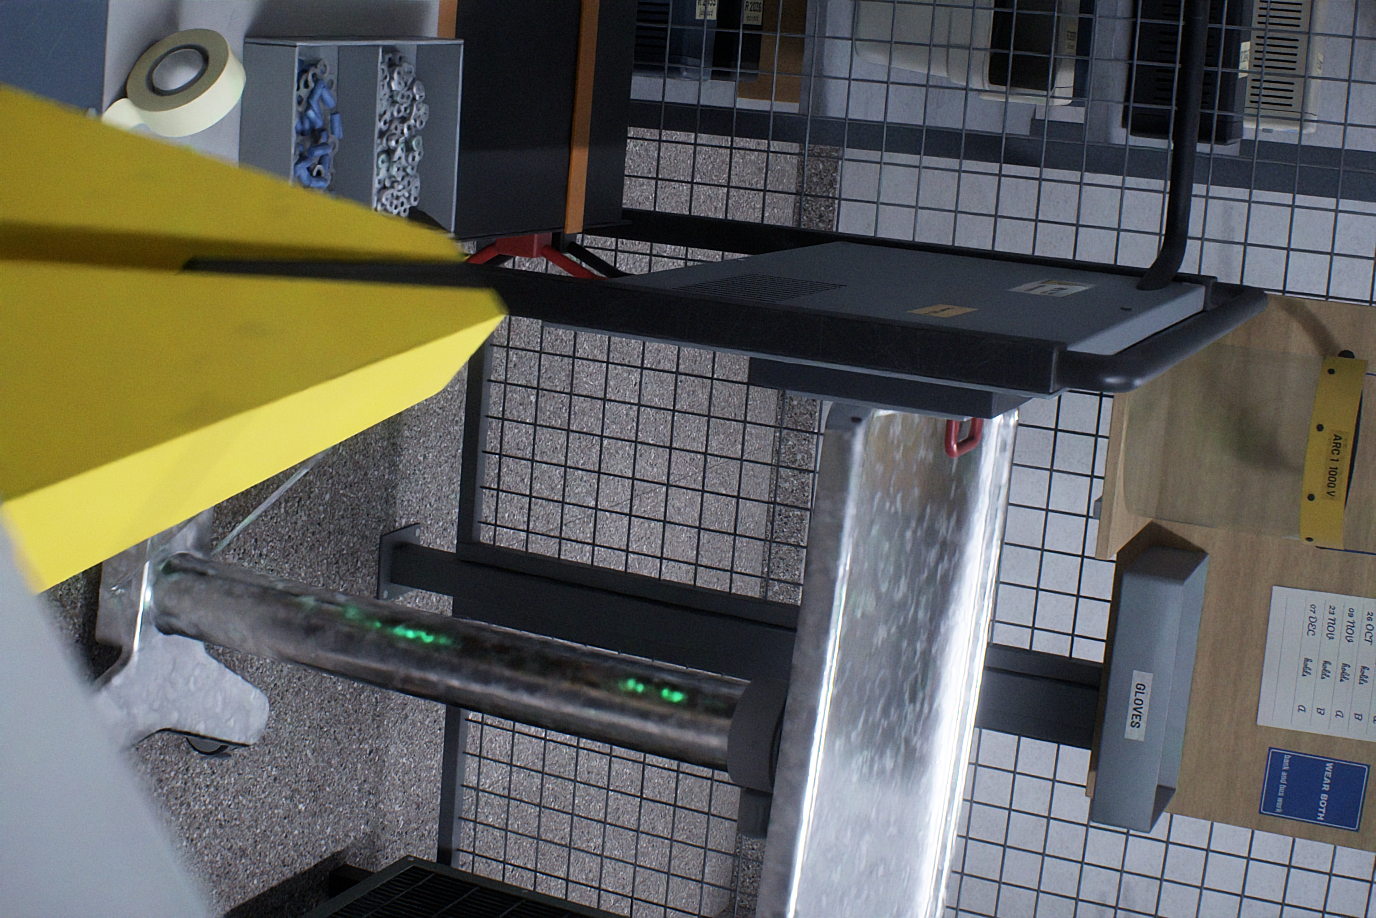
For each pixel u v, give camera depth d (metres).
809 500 4.041
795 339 1.306
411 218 1.212
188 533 2.197
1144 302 1.564
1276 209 3.602
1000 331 1.327
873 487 1.686
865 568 1.695
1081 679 2.362
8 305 0.130
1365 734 2.197
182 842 2.416
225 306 0.147
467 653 1.981
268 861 2.592
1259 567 2.245
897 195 3.930
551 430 3.182
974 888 3.944
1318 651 2.217
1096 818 2.184
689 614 2.578
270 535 2.519
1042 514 3.838
